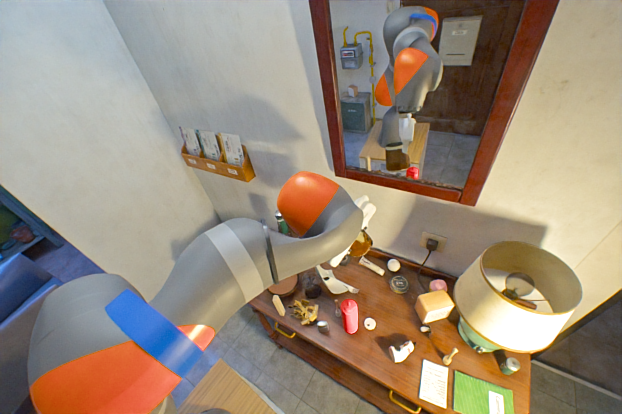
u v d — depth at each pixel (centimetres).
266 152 106.3
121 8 94.9
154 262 150.1
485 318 59.6
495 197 66.6
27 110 88.9
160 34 93.2
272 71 78.2
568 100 46.3
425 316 81.7
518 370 72.0
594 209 55.5
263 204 136.9
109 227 123.9
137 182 129.6
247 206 148.7
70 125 100.6
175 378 29.3
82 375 24.4
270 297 103.4
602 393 107.8
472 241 79.9
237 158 116.6
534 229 66.3
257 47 75.4
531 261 65.2
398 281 97.2
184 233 162.8
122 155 120.2
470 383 71.1
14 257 164.7
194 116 117.1
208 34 81.7
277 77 78.7
